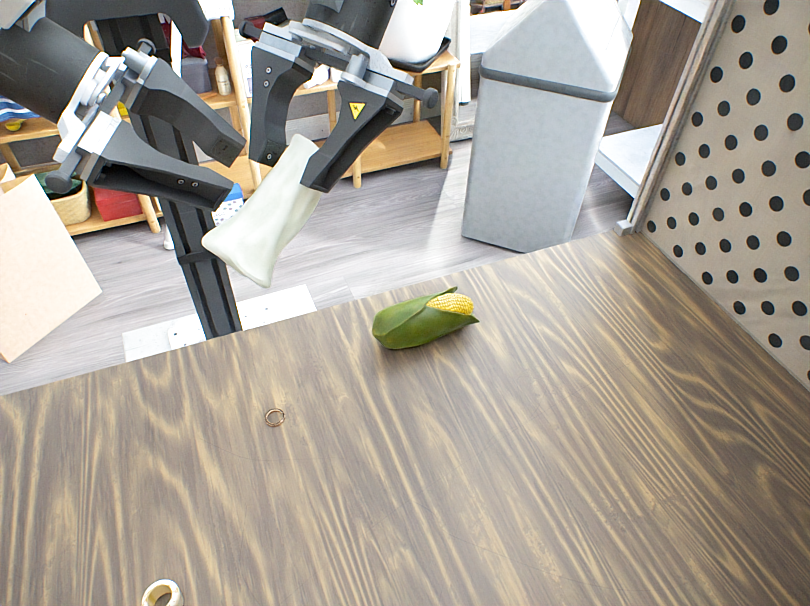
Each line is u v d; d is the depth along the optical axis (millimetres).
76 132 358
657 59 2433
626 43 1683
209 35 2089
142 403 709
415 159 2336
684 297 859
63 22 569
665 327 818
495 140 1779
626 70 2607
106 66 409
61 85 360
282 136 458
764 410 728
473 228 2039
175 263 1963
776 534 622
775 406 732
